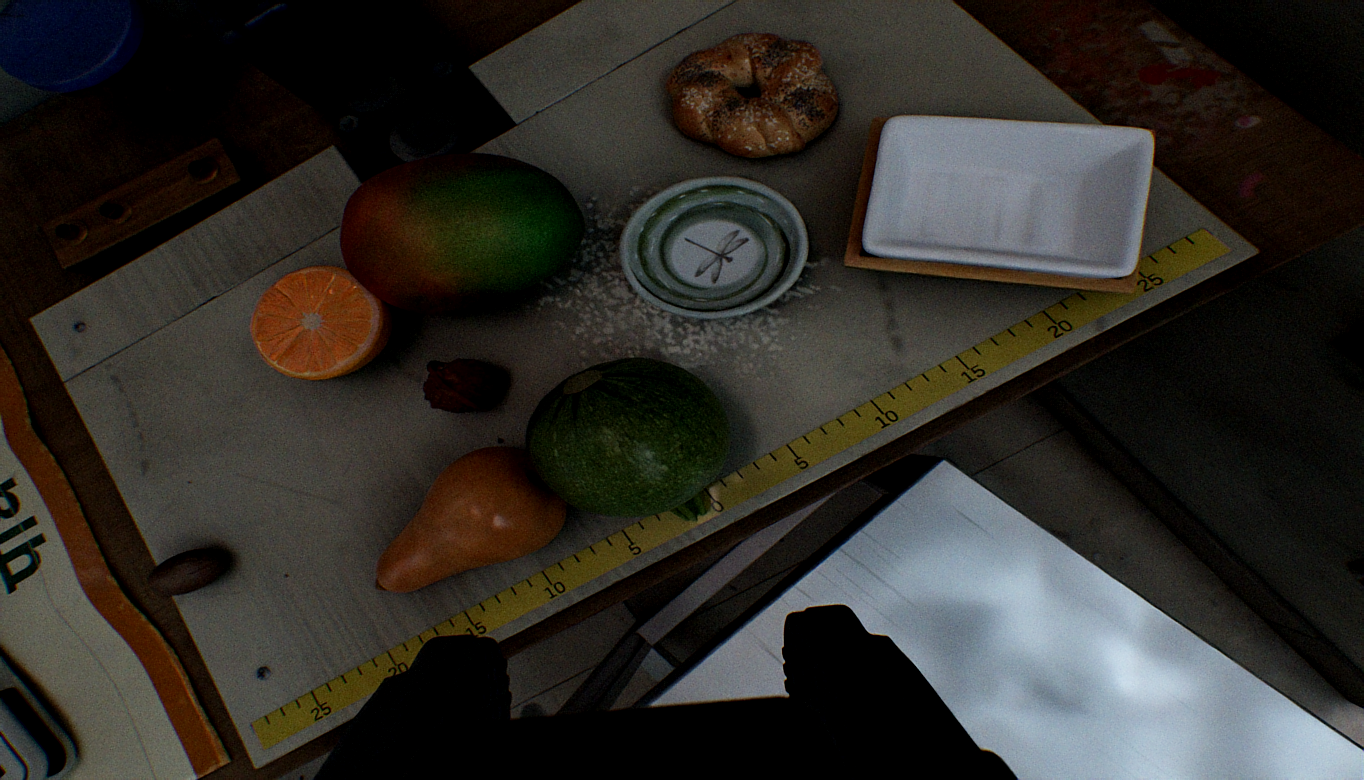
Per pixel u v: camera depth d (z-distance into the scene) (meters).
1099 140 0.299
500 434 0.369
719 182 0.351
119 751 0.408
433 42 0.450
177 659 0.414
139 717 0.410
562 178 0.393
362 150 0.443
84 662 0.425
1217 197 0.361
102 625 0.426
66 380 0.428
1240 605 0.978
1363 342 0.454
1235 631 0.973
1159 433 0.830
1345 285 0.454
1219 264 0.321
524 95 0.409
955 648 0.363
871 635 0.106
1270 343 0.552
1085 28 0.392
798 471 0.337
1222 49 0.405
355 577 0.368
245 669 0.368
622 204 0.383
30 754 0.391
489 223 0.311
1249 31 0.385
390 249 0.311
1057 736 0.347
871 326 0.345
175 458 0.402
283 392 0.398
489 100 0.435
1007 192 0.323
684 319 0.363
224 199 0.465
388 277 0.319
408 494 0.371
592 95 0.400
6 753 0.392
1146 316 0.356
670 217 0.363
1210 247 0.323
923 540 0.376
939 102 0.361
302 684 0.361
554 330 0.375
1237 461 0.727
